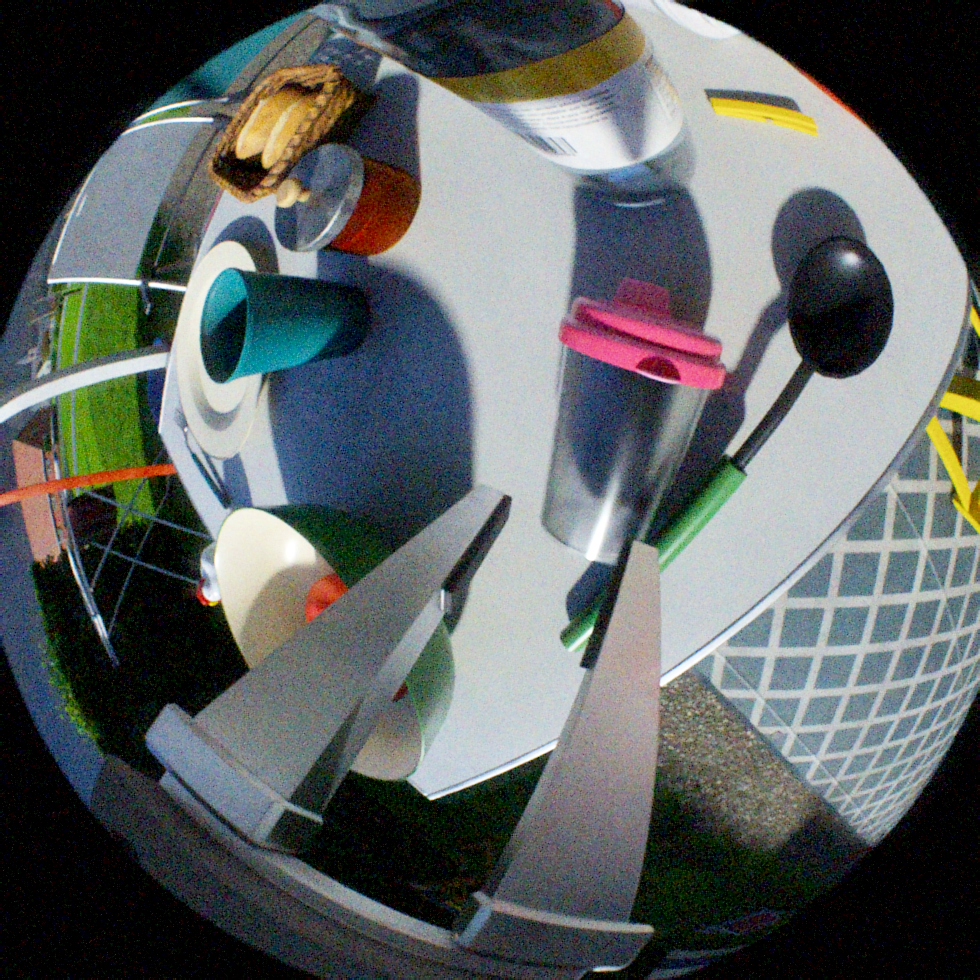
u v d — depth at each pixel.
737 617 0.237
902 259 0.126
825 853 0.805
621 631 0.083
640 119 0.110
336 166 0.204
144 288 0.742
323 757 0.057
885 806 0.637
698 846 1.120
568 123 0.111
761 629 0.890
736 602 0.235
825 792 0.827
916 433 0.153
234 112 1.368
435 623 0.093
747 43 0.090
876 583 0.714
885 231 0.126
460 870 1.630
